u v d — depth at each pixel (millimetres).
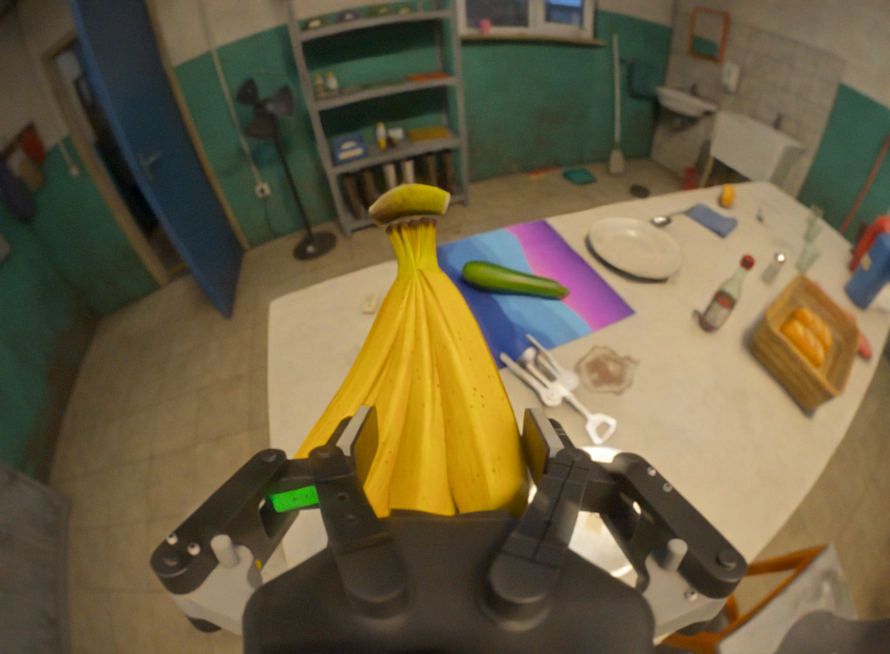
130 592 675
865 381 380
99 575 674
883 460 718
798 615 249
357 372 176
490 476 119
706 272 632
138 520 907
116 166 2166
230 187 1832
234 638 664
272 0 1125
